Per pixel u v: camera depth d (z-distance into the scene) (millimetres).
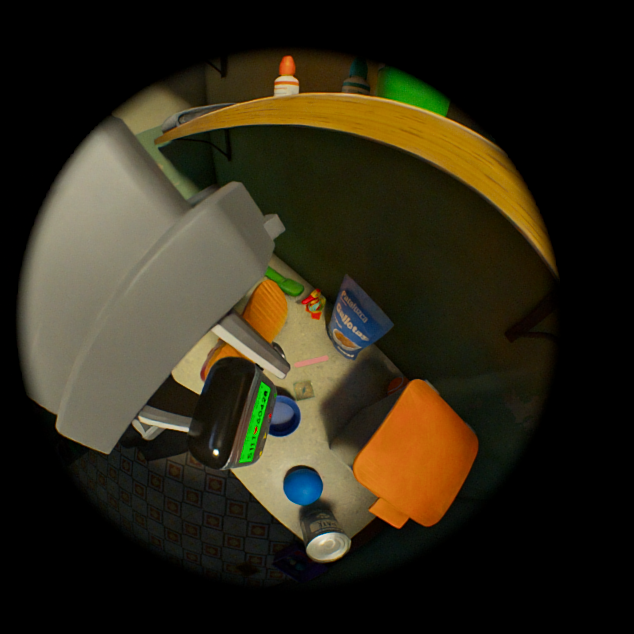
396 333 386
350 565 361
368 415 356
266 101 62
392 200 230
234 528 616
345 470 305
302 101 52
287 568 420
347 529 222
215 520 632
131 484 640
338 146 228
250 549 531
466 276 194
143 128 270
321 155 265
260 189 470
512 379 159
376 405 380
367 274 368
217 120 100
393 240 274
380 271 336
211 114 98
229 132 380
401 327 364
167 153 411
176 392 79
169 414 62
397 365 434
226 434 63
